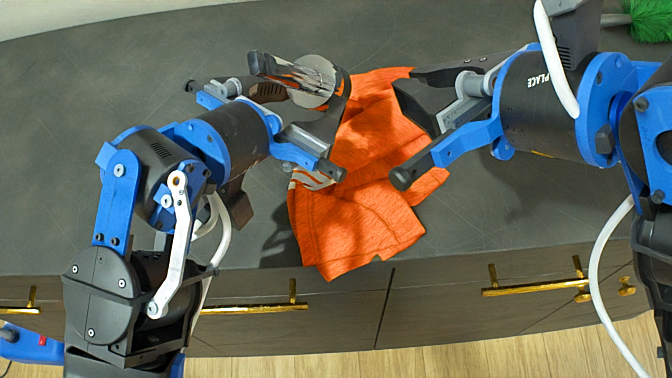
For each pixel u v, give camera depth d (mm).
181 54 654
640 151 173
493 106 228
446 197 524
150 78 634
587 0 171
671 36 625
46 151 579
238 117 337
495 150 241
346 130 544
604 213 506
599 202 513
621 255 621
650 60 627
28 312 577
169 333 319
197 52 654
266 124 353
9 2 644
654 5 608
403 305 768
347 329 925
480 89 232
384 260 491
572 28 177
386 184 511
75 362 260
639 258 213
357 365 1278
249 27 676
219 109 340
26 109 621
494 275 587
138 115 601
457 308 821
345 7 690
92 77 643
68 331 269
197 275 309
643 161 174
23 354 1112
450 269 606
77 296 265
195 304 321
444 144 225
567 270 661
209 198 339
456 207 518
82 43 684
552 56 184
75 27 706
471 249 492
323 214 507
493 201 519
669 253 198
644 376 278
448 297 742
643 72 199
